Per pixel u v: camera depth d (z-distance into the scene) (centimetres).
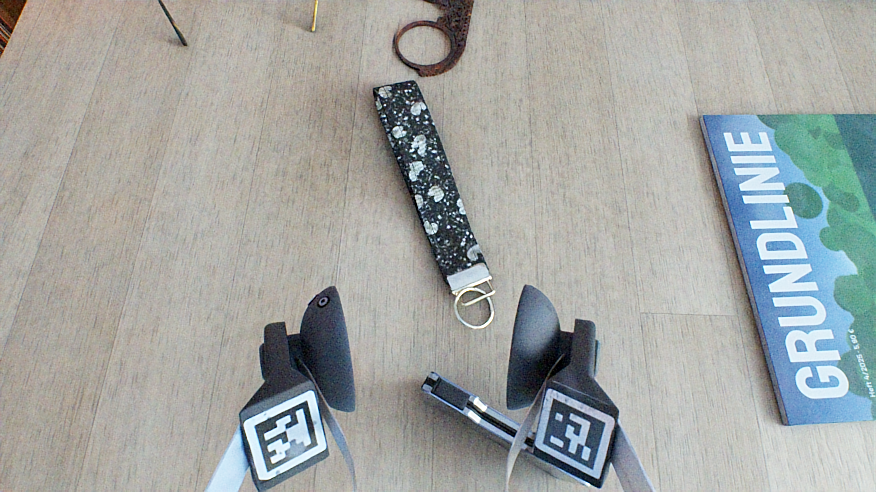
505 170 34.1
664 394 28.9
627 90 37.0
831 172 34.5
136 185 32.6
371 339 29.4
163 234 31.4
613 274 31.6
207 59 36.6
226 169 33.3
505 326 30.0
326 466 26.8
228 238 31.4
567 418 12.8
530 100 36.3
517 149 34.7
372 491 26.4
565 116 35.9
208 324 29.4
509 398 14.8
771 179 34.0
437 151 32.3
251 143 34.1
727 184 33.8
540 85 36.9
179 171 33.1
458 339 29.6
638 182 34.1
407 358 29.1
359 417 27.8
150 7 38.2
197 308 29.7
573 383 12.8
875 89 38.1
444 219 31.8
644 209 33.4
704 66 38.2
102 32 37.2
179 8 38.3
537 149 34.8
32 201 31.8
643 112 36.3
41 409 27.2
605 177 34.2
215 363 28.6
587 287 31.2
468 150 34.5
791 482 27.4
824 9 41.1
